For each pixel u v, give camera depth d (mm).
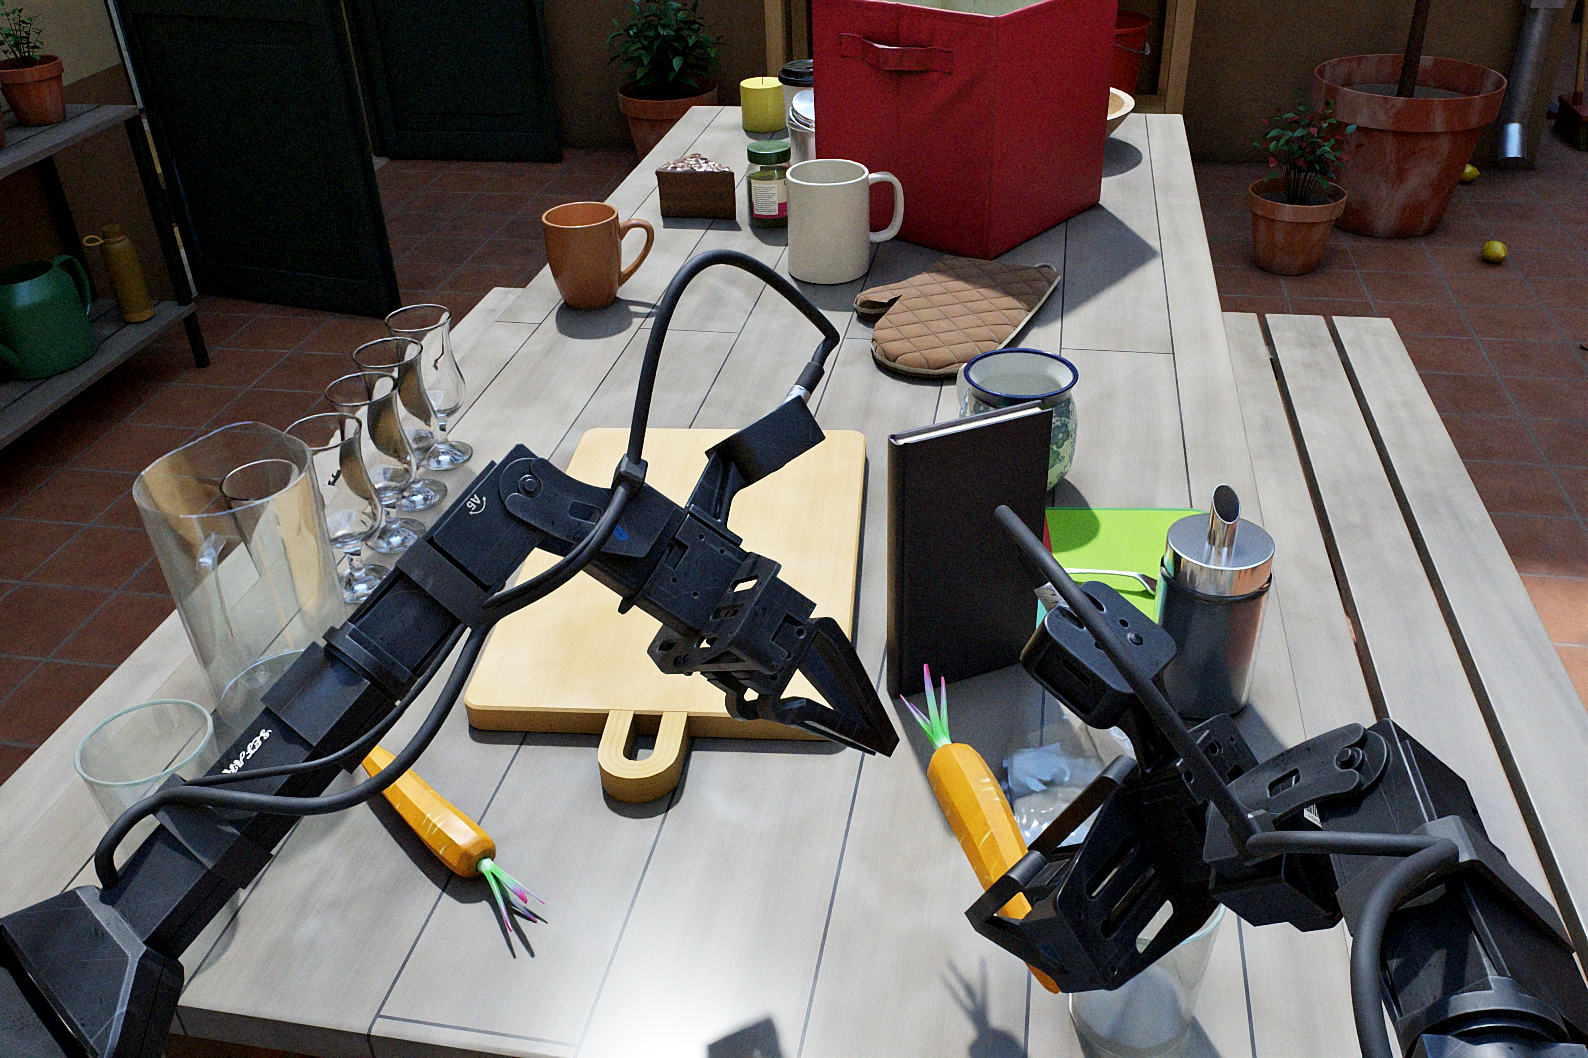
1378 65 3778
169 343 3338
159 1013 514
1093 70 1629
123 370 3212
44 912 538
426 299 3522
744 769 867
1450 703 1348
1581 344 3038
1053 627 525
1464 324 3170
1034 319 1452
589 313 1508
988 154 1520
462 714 923
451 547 575
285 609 1037
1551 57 3923
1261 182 3496
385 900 782
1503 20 3896
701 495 637
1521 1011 379
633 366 1386
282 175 3305
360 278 3392
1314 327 2120
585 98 4546
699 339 1438
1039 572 536
